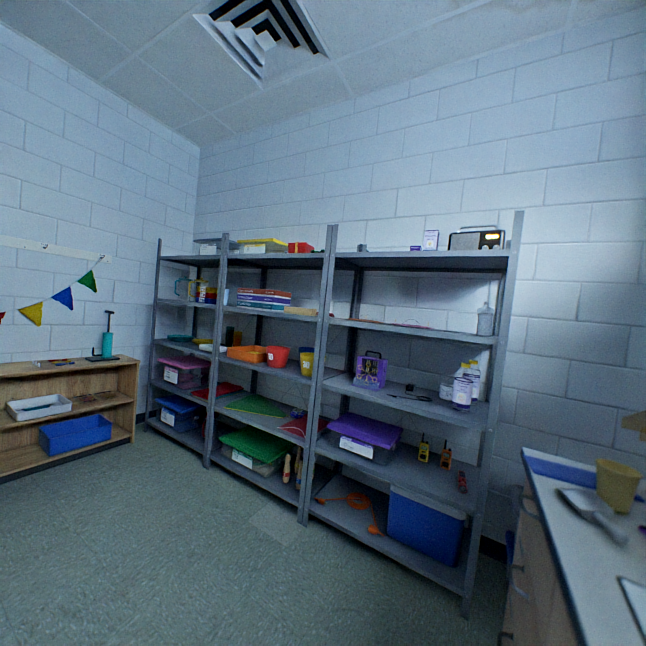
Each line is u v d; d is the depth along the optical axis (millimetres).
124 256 2446
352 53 1681
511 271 1144
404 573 1404
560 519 658
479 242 1393
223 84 2035
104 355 2215
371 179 1961
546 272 1453
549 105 1453
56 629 1019
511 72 1541
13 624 1017
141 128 2445
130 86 2141
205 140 2790
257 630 1090
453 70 1694
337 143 2100
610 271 1327
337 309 2079
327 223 2139
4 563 1236
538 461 933
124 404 2410
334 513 1615
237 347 2172
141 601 1148
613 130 1326
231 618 1123
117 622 1064
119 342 2488
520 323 1507
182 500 1753
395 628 1147
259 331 2444
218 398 2223
